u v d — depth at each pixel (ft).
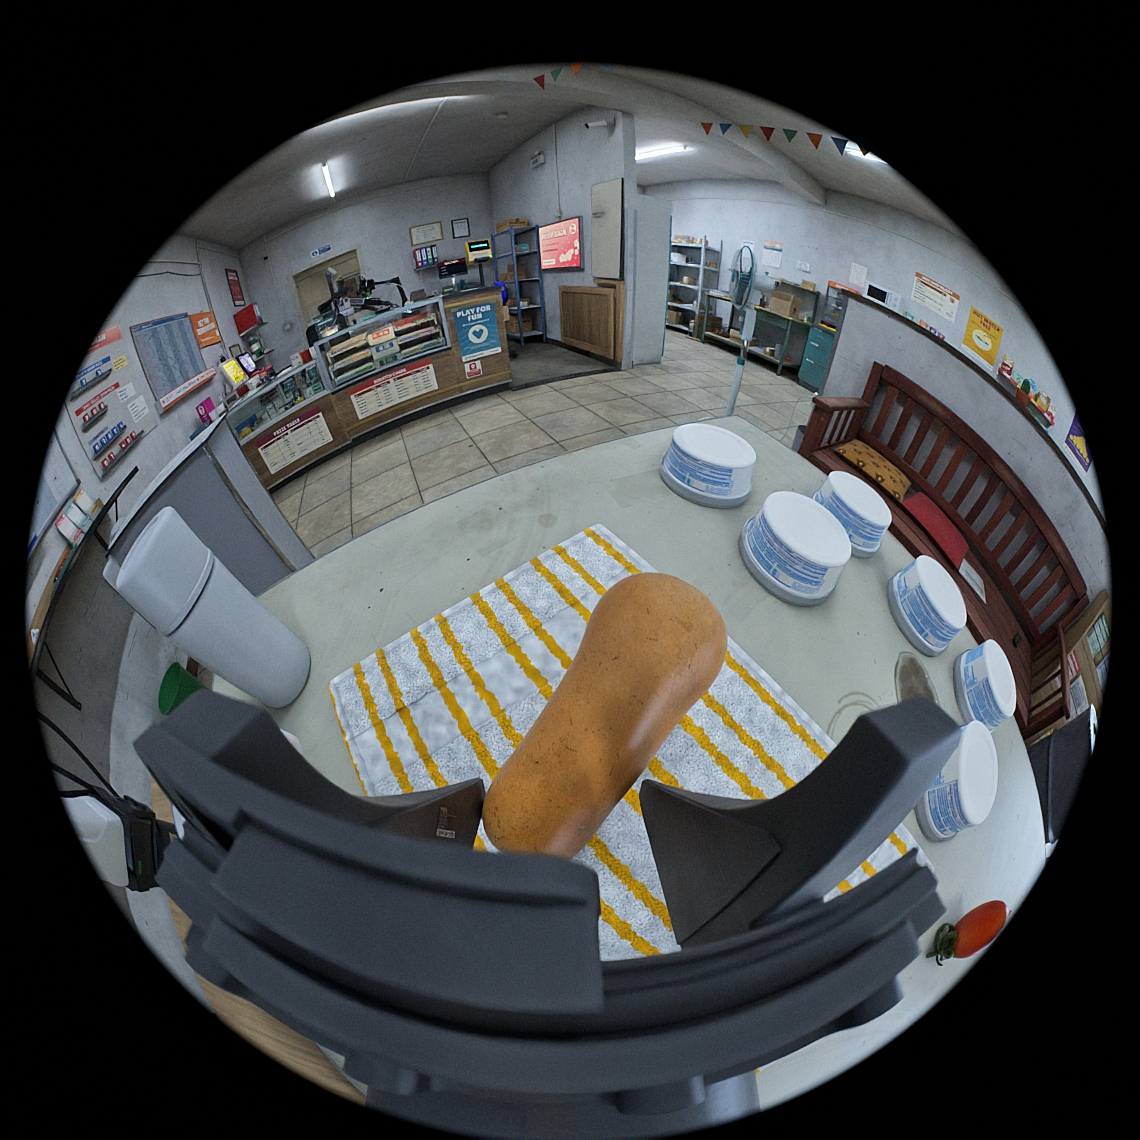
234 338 4.877
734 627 0.763
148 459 2.209
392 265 8.135
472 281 10.650
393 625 0.800
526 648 0.740
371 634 0.786
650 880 0.458
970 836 0.278
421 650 0.743
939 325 3.004
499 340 6.322
